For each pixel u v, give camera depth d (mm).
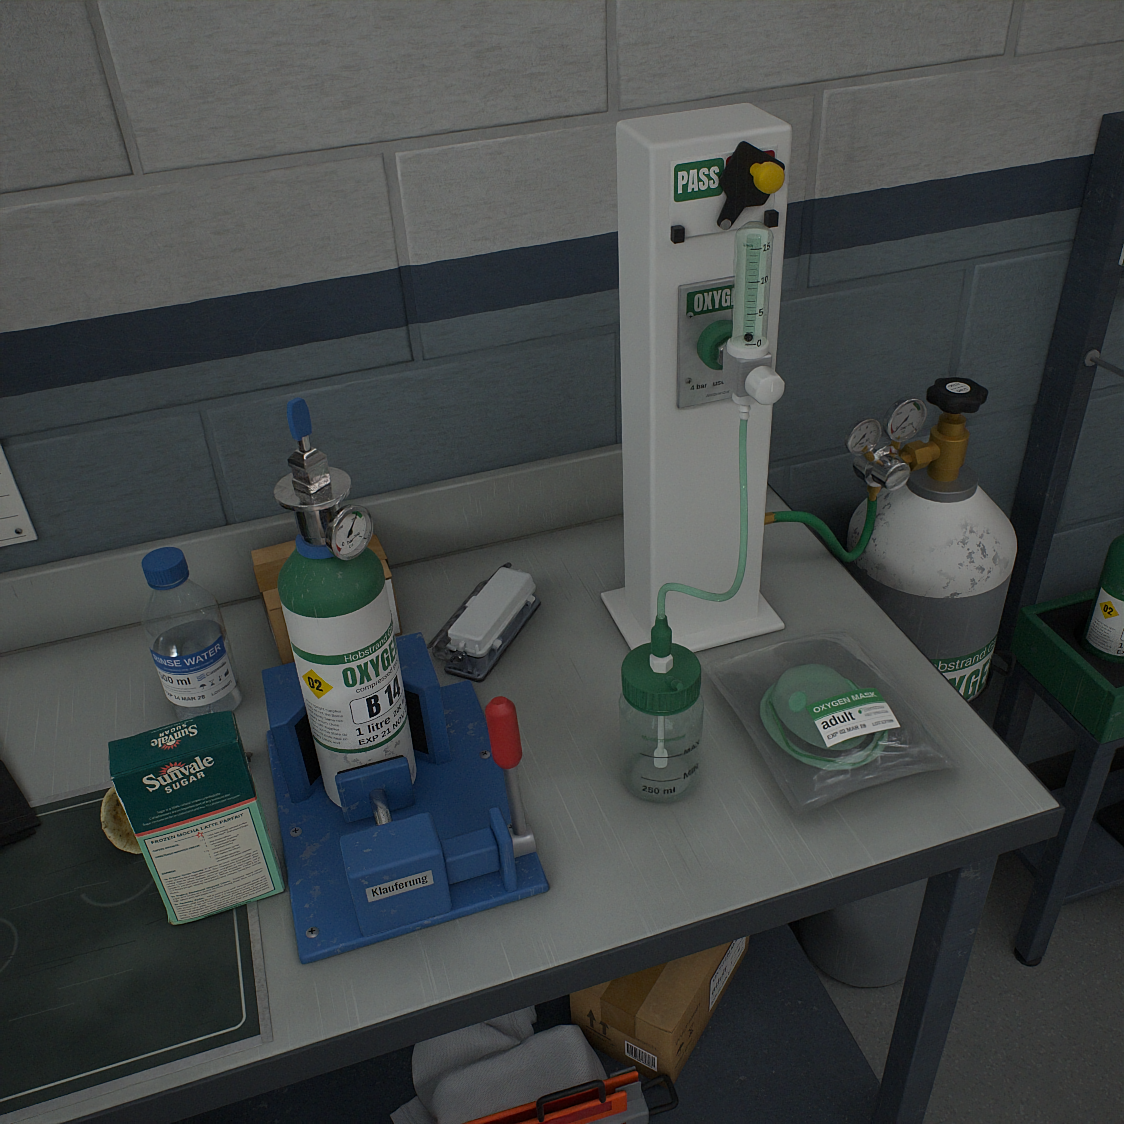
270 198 1023
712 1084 1395
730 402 979
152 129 961
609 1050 1419
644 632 1129
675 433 979
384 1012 809
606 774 987
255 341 1094
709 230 877
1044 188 1286
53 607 1152
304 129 1000
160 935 872
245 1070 781
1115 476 1603
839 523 1482
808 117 1146
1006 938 1847
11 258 983
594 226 1139
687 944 868
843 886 892
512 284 1146
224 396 1117
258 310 1077
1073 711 1534
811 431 1379
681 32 1056
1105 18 1189
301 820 948
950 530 1286
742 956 1526
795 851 908
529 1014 1465
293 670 962
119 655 1154
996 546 1297
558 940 851
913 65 1150
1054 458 1456
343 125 1008
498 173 1077
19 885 918
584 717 1046
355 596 818
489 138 1058
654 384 945
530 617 1169
